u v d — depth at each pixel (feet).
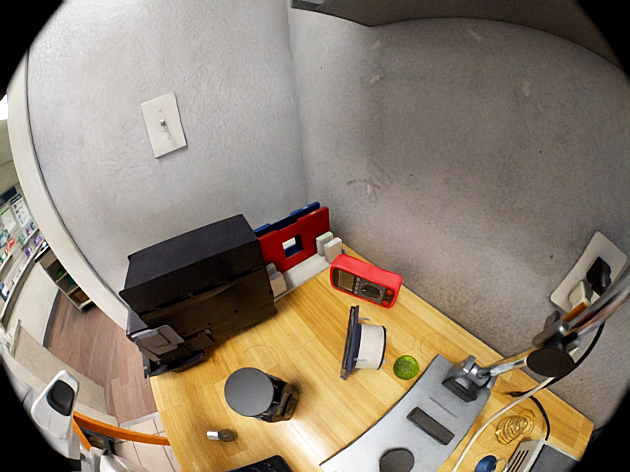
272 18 0.831
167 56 0.616
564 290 0.362
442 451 0.378
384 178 1.047
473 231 0.731
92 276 0.756
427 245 0.992
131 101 0.622
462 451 0.357
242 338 1.024
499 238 0.628
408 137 0.809
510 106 0.380
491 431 0.374
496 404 0.486
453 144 0.650
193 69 0.775
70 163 0.463
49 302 2.504
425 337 0.940
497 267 0.671
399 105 0.756
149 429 1.516
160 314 0.598
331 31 0.753
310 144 1.449
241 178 1.376
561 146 0.273
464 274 0.846
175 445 0.410
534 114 0.316
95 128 0.521
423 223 0.959
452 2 0.224
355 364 0.752
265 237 1.169
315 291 1.292
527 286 0.545
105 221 0.789
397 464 0.371
